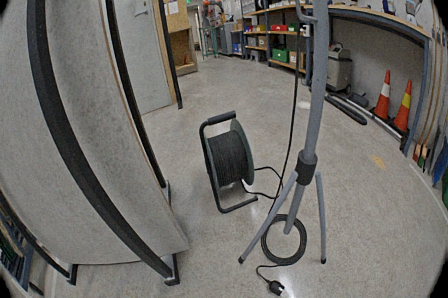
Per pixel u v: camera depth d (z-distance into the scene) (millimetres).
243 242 557
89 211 297
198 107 1612
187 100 1839
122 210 330
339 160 762
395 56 674
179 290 434
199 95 1903
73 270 388
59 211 259
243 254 472
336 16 1242
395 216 369
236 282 443
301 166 320
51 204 238
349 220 490
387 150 689
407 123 664
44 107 114
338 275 350
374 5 660
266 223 395
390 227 353
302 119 1157
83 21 128
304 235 508
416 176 412
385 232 355
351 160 735
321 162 785
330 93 1423
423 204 260
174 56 3308
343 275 340
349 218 497
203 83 2312
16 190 146
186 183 842
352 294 268
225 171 607
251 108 1413
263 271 456
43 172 195
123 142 252
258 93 1680
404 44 491
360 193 561
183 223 657
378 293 197
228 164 600
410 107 638
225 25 3689
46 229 263
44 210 233
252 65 2898
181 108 1670
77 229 313
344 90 1568
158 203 354
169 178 888
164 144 1176
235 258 513
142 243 332
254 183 774
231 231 601
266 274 445
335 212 545
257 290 408
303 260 446
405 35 418
